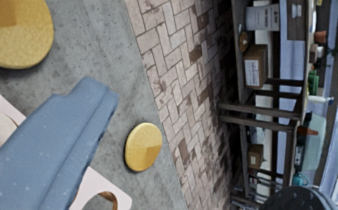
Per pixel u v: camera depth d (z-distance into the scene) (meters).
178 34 1.738
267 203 0.094
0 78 0.177
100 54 0.254
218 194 2.952
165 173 0.397
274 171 3.545
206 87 2.254
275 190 3.811
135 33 1.378
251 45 2.319
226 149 2.965
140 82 0.313
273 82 2.621
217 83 2.452
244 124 2.434
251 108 2.270
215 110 2.501
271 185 3.757
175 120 1.876
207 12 2.050
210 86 2.321
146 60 1.488
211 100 2.387
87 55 0.241
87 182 0.160
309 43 1.671
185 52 1.853
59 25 0.212
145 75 0.319
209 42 2.164
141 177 0.344
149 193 0.367
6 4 0.160
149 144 0.325
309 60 1.761
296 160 2.336
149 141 0.324
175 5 1.656
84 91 0.052
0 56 0.162
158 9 1.513
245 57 2.173
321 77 2.321
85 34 0.236
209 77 2.270
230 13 2.462
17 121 0.117
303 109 1.935
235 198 3.291
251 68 2.209
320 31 2.086
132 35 0.289
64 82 0.225
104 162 0.281
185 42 1.831
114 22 0.264
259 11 2.016
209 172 2.611
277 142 3.207
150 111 0.339
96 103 0.051
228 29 2.478
